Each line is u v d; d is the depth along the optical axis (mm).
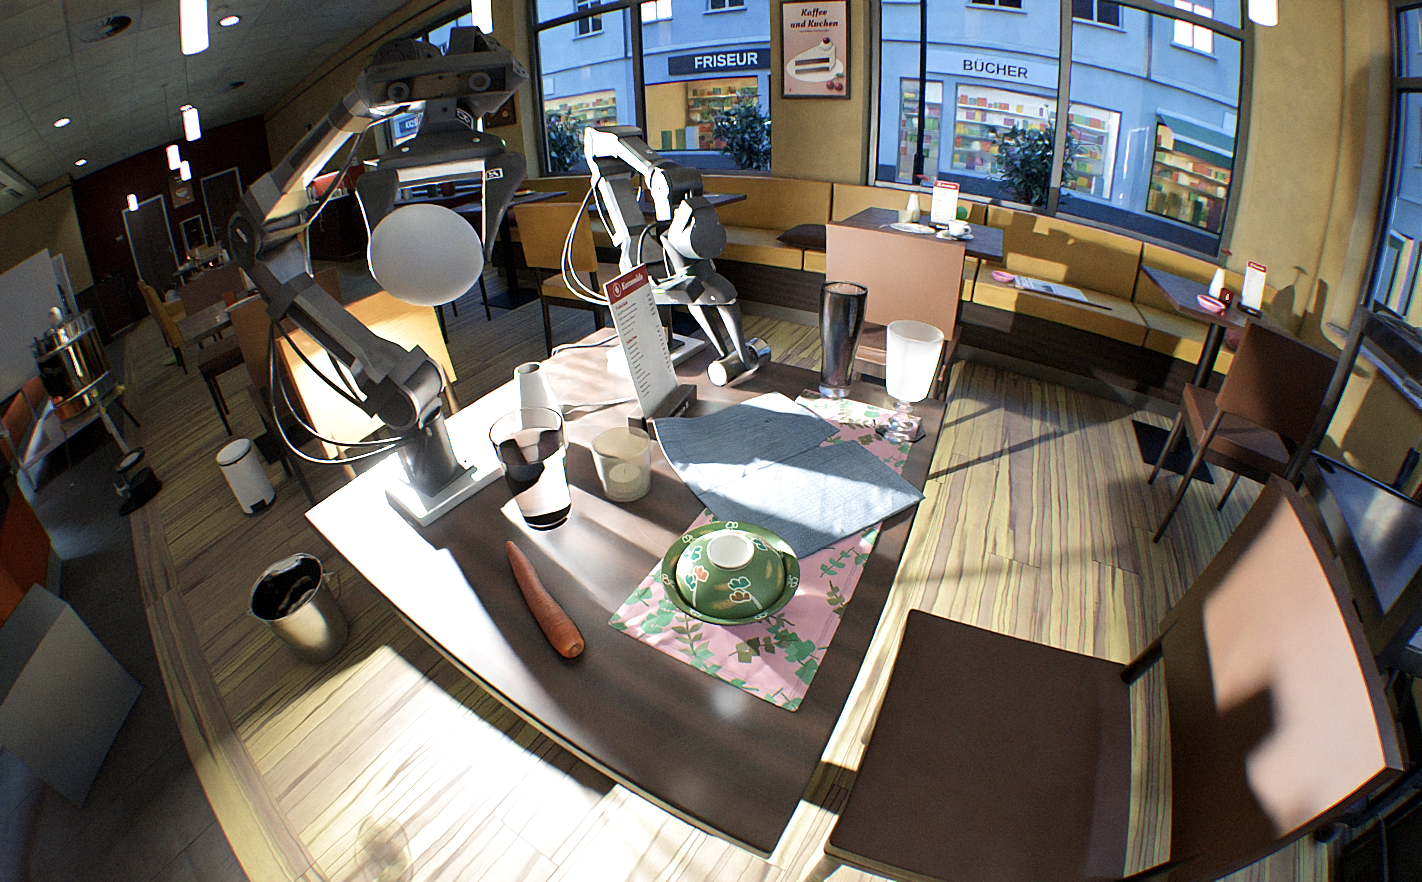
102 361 1838
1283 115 1263
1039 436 1992
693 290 704
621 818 888
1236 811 241
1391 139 682
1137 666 579
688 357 941
